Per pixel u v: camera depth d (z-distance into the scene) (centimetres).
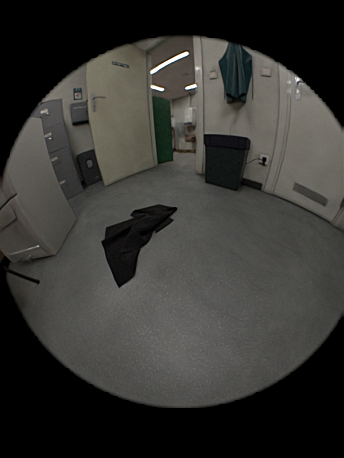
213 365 12.1
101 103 56.4
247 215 57.7
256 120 55.8
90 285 28.0
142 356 14.0
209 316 23.0
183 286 30.6
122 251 38.0
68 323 15.0
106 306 23.6
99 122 68.0
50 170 33.2
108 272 33.2
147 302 26.4
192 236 47.1
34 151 18.0
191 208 64.1
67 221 50.2
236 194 79.1
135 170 137.2
